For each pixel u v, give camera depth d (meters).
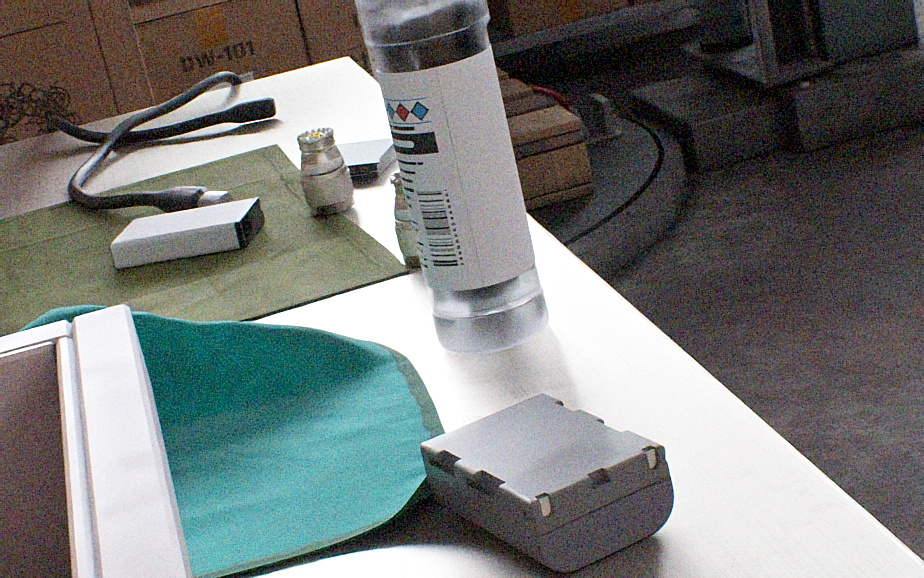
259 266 0.725
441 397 0.556
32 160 1.015
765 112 3.676
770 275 3.041
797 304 2.892
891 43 3.773
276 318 0.662
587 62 4.851
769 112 3.678
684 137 3.704
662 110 3.806
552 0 4.582
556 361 0.564
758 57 3.639
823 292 2.917
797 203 3.367
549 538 0.429
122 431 0.366
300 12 3.224
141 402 0.380
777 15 3.745
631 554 0.437
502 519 0.441
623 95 4.425
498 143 0.567
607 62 4.800
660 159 3.720
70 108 1.348
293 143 0.918
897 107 3.669
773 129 3.689
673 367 0.540
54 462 0.438
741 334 2.824
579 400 0.531
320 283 0.687
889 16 3.758
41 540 0.442
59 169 0.978
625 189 3.412
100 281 0.754
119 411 0.378
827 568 0.411
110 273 0.762
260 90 1.064
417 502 0.490
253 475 0.527
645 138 3.719
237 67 3.223
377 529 0.474
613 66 4.741
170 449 0.560
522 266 0.578
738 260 3.144
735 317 2.897
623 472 0.435
